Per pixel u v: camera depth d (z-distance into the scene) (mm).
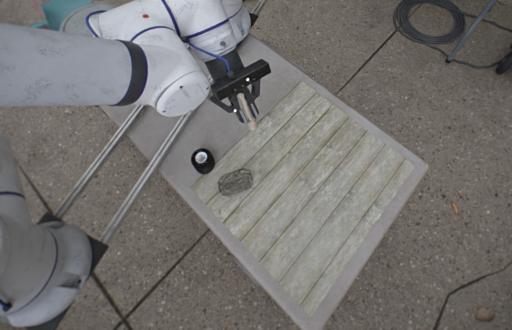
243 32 1151
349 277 782
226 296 1208
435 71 1772
